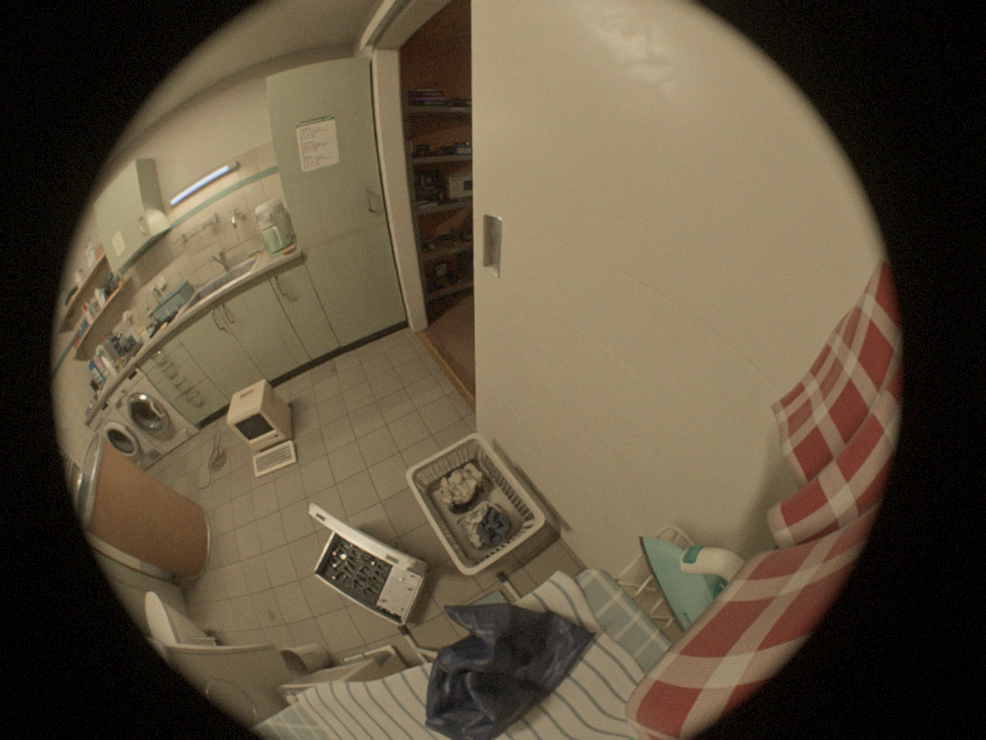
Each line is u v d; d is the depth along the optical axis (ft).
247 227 3.675
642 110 0.486
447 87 3.849
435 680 0.432
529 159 1.098
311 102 1.901
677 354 0.922
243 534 2.597
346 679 0.813
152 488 1.387
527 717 0.295
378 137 3.039
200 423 3.914
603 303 1.196
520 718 0.265
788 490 0.434
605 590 0.714
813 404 0.165
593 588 0.731
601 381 1.437
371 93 2.435
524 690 0.383
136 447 2.082
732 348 0.665
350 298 4.916
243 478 3.356
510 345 2.211
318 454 3.950
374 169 3.446
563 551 2.923
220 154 2.059
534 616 0.605
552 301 1.529
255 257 3.975
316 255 3.890
